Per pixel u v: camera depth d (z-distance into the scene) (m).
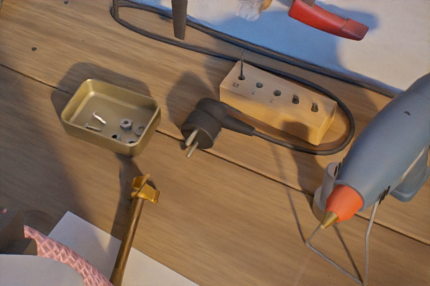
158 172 0.651
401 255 0.579
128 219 0.602
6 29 0.796
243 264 0.584
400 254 0.579
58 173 0.659
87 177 0.654
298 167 0.643
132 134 0.679
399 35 0.663
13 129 0.699
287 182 0.634
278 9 0.723
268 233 0.601
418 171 0.573
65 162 0.667
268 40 0.765
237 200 0.625
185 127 0.651
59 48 0.769
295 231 0.600
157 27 0.779
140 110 0.698
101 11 0.803
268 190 0.629
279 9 0.722
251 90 0.672
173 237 0.606
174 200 0.630
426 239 0.586
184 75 0.729
